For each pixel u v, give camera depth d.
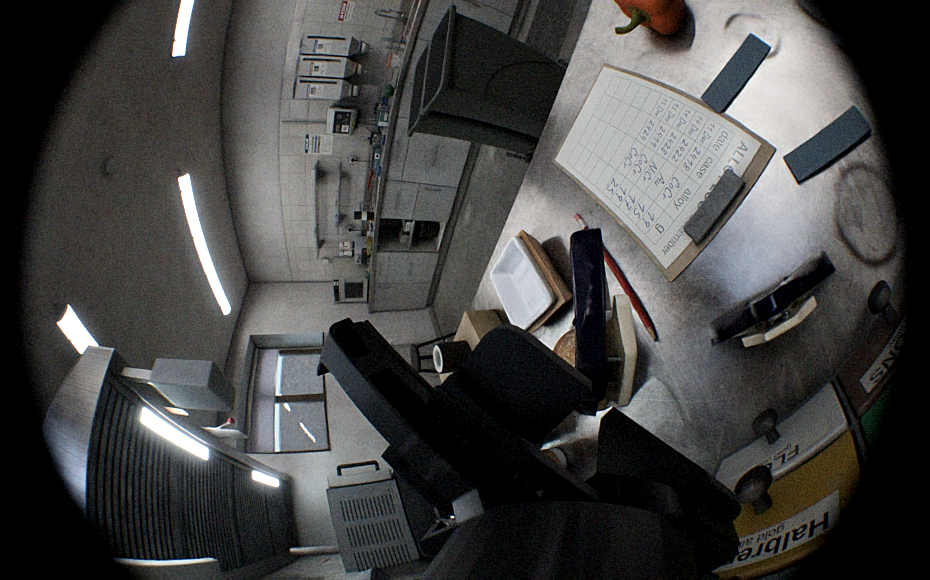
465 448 0.052
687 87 0.135
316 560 0.863
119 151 0.384
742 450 0.091
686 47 0.117
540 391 0.055
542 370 0.055
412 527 0.802
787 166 0.073
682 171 0.163
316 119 1.949
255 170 1.993
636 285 0.222
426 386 0.063
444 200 2.473
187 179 1.121
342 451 1.816
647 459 0.062
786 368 0.080
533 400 0.056
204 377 0.347
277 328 2.505
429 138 1.987
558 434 0.313
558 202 0.319
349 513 0.769
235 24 0.894
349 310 3.084
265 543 0.667
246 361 2.090
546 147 0.330
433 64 0.929
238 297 2.419
